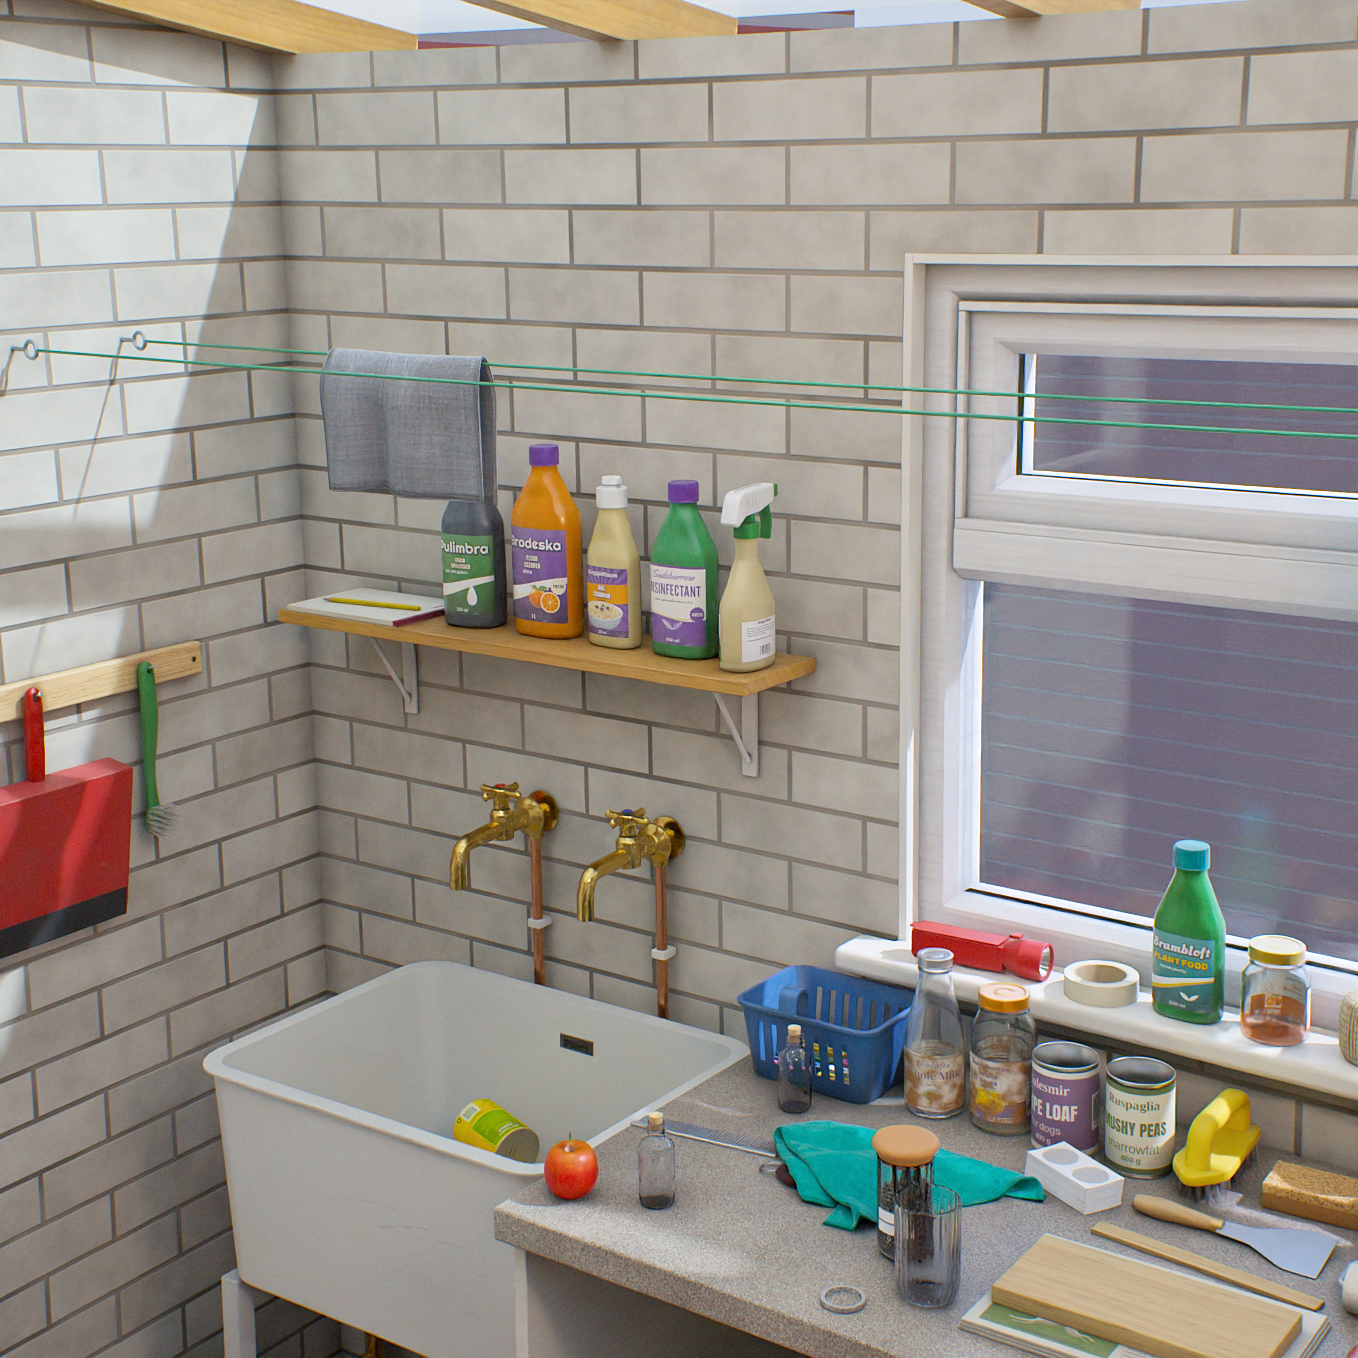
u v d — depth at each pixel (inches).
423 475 103.75
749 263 105.65
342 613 118.20
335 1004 118.72
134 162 115.18
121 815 116.76
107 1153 121.89
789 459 106.43
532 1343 95.56
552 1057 119.78
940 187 98.83
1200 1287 84.19
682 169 106.94
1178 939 96.99
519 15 102.86
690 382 109.08
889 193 100.42
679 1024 115.09
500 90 112.69
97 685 116.22
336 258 121.82
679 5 110.71
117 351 115.61
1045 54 94.74
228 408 122.11
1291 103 89.02
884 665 105.44
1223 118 90.72
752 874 112.74
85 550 115.43
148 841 121.27
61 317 112.59
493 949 124.98
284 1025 116.06
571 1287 97.38
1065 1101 96.15
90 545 115.65
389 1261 106.36
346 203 120.56
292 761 129.33
